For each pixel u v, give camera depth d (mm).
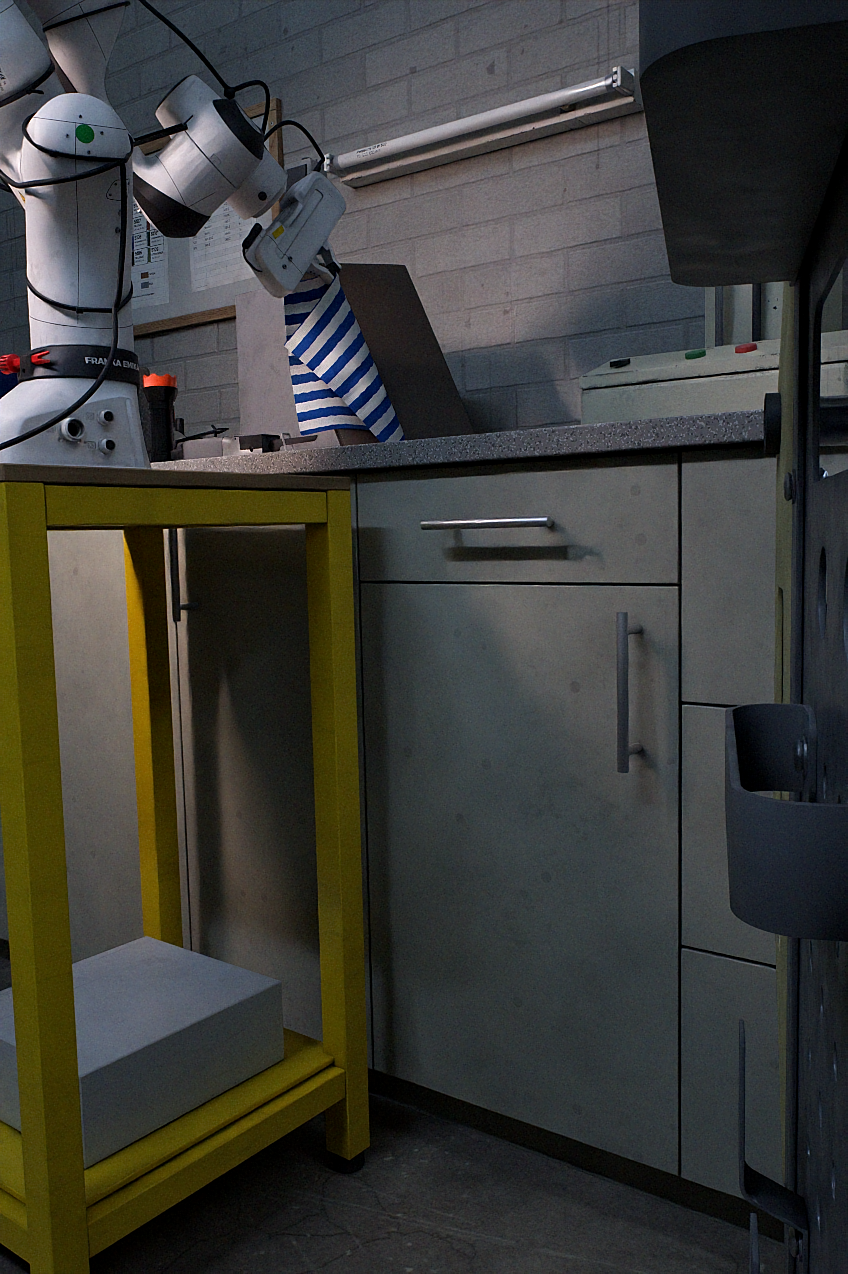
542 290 1913
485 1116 1408
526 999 1274
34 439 1103
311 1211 1264
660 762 1144
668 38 246
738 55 248
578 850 1213
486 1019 1312
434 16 1990
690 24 242
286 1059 1321
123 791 1688
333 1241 1210
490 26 1924
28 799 957
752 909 301
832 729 368
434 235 2036
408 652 1329
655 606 1130
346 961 1306
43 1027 979
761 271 460
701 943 1135
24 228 2773
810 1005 444
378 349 1663
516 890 1268
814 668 432
